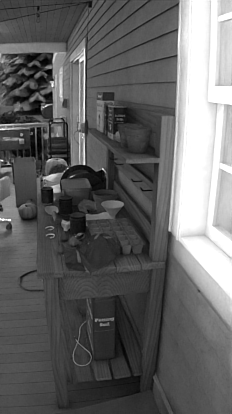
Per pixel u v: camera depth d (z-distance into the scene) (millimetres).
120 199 2157
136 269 1407
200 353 1141
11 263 3124
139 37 1645
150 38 1472
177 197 1286
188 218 1266
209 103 1135
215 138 1173
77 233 1655
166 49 1301
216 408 1008
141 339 1937
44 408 1610
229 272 1029
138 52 1689
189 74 1100
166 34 1298
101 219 1745
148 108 1600
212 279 1069
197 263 1177
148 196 1573
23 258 3229
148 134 1336
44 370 1885
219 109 1127
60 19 4169
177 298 1364
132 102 1879
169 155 1284
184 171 1211
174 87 1267
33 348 2063
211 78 1080
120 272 1431
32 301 2563
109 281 1434
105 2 2462
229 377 945
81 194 2086
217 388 1019
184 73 1138
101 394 1731
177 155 1260
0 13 3553
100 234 1557
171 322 1434
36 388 1743
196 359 1184
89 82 3459
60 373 1529
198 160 1197
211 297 1078
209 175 1226
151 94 1533
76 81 5402
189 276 1250
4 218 4216
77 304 2113
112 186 2355
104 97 1943
